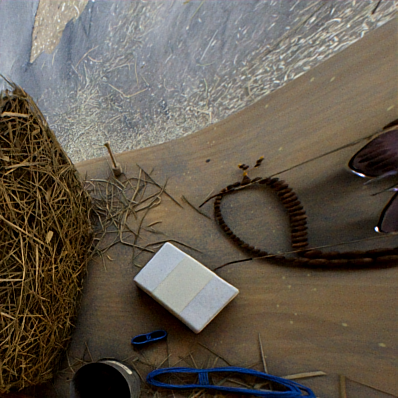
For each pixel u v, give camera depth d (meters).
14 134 0.352
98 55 1.633
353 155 0.423
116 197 0.603
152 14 1.488
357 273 0.401
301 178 0.443
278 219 0.439
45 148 0.413
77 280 0.556
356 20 1.106
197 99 1.256
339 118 0.451
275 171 0.458
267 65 1.168
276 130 0.474
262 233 0.443
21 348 0.431
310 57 1.119
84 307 0.595
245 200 0.464
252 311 0.427
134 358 0.518
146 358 0.506
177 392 0.462
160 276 0.473
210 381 0.439
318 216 0.425
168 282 0.463
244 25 1.250
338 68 0.470
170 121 1.296
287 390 0.397
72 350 0.591
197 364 0.456
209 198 0.469
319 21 1.143
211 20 1.323
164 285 0.465
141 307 0.529
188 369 0.449
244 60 1.210
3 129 0.345
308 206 0.431
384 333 0.387
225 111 1.185
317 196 0.431
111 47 1.590
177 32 1.391
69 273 0.542
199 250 0.486
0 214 0.351
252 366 0.415
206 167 0.507
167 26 1.427
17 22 2.133
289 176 0.449
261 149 0.474
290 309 0.410
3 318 0.377
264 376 0.400
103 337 0.559
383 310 0.390
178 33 1.387
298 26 1.166
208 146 0.514
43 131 0.398
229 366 0.429
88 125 1.571
